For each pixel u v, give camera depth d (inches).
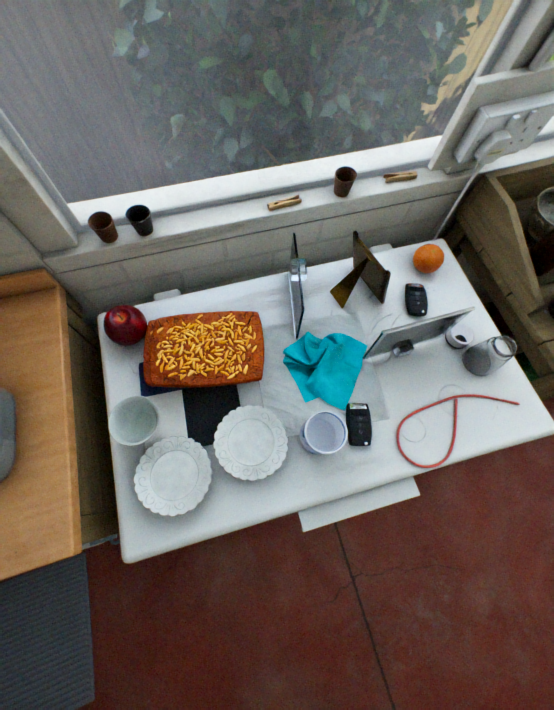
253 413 24.40
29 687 45.40
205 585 49.57
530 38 21.57
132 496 23.18
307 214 29.00
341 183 27.29
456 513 53.75
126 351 27.16
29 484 22.28
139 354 27.09
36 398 24.42
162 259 29.19
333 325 28.29
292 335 27.88
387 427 25.25
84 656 46.44
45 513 21.66
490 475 56.00
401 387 26.44
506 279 29.66
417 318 28.76
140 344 27.41
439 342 27.95
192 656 46.62
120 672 45.99
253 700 45.14
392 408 25.80
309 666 46.45
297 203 28.40
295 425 25.14
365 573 50.48
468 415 25.70
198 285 34.00
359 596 49.41
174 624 47.85
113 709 44.75
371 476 23.93
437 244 31.78
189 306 28.80
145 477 22.88
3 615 48.03
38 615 47.91
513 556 51.77
